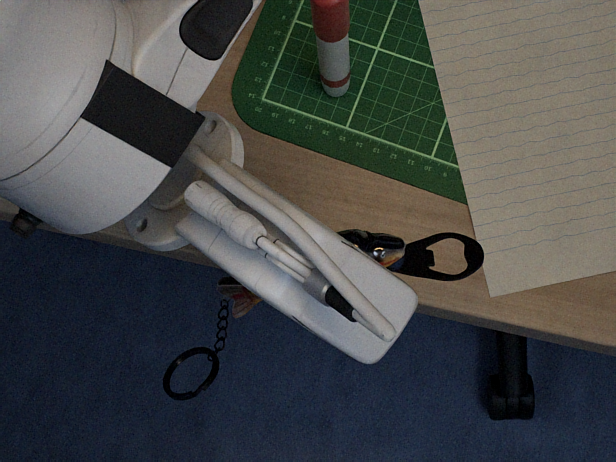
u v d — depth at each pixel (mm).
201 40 521
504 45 779
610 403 1469
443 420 1473
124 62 504
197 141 582
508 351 1405
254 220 502
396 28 785
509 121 767
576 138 763
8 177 505
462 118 769
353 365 1493
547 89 771
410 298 540
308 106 776
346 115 773
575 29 779
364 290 527
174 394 659
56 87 487
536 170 759
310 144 770
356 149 768
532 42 778
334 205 763
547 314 742
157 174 521
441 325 1500
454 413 1475
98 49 495
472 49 779
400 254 636
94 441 1486
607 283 744
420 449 1467
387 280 531
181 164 578
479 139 765
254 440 1478
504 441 1465
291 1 792
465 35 781
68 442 1487
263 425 1481
